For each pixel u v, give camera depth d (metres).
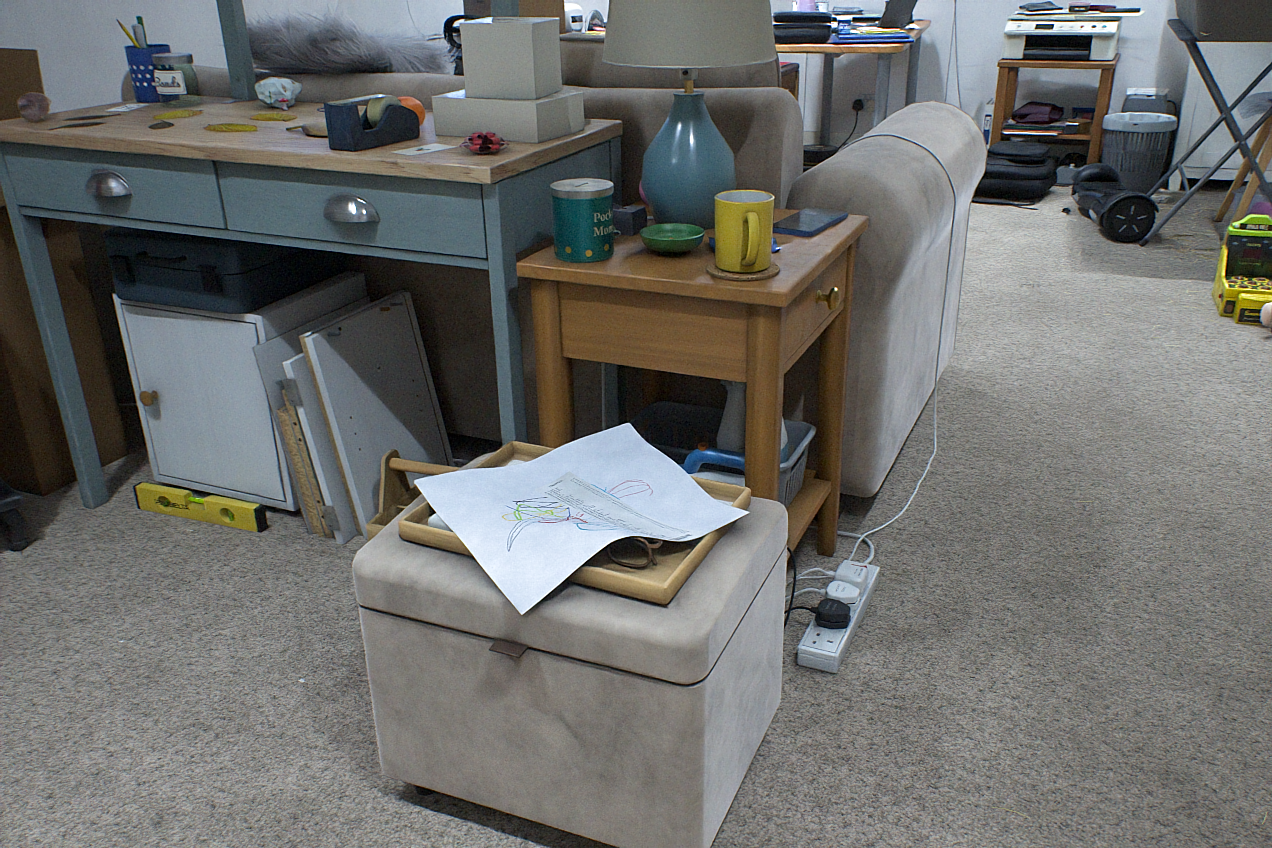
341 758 1.552
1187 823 1.421
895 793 1.473
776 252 1.603
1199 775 1.499
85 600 1.935
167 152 1.770
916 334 2.235
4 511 2.057
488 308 2.213
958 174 2.285
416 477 2.234
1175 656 1.740
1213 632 1.798
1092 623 1.824
